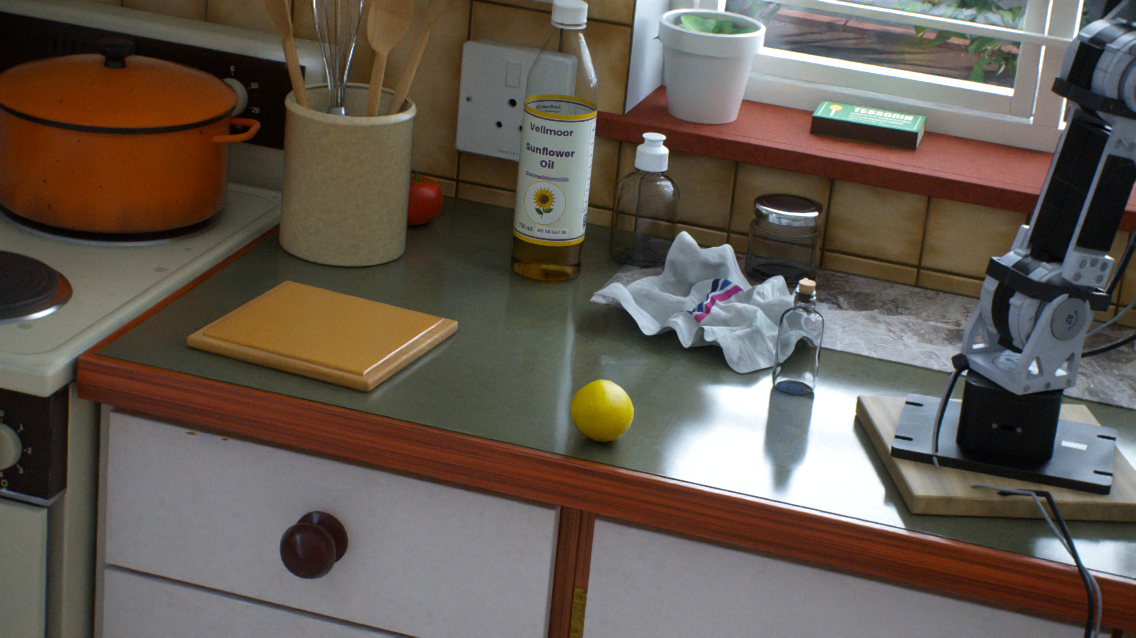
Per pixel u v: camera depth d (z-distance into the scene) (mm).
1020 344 2034
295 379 2136
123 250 2410
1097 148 2006
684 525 2013
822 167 2495
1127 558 1953
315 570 2121
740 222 2561
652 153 2461
